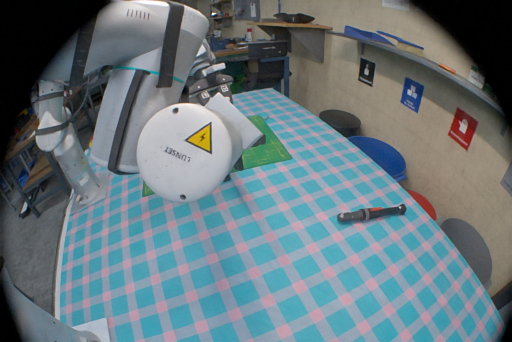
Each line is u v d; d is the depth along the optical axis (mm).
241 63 2921
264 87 1888
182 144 202
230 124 252
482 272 812
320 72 1723
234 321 535
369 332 493
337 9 1128
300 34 1365
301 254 648
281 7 1647
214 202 787
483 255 839
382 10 830
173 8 154
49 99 444
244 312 550
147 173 212
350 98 1557
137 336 502
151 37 164
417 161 1219
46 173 1651
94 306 546
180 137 199
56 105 484
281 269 621
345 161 910
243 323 532
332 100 1765
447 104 834
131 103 193
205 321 536
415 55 738
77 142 692
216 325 529
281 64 1747
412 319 495
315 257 639
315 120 1146
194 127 197
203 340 504
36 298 1240
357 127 1424
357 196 781
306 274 608
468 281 532
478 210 870
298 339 500
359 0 913
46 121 479
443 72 591
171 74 204
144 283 602
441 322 472
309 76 1889
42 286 1320
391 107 1236
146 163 208
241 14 2384
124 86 189
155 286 596
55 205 1966
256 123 1129
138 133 221
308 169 879
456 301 500
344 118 1455
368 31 1000
